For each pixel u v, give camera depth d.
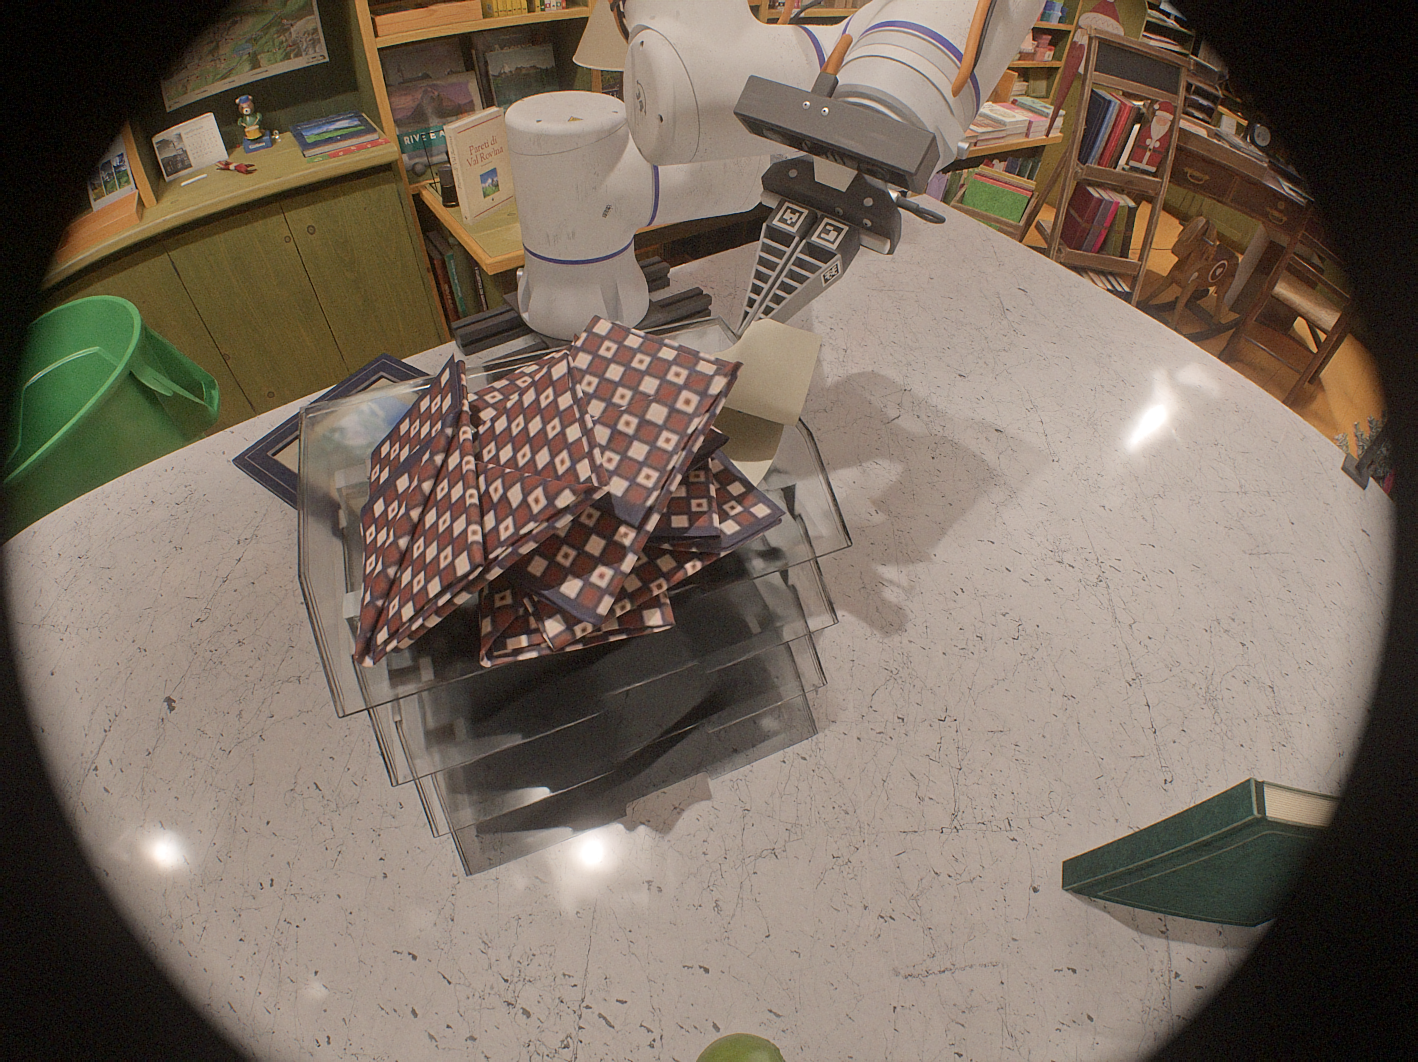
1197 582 0.704
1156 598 0.686
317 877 0.466
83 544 0.658
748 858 0.500
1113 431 0.878
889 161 0.320
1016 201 2.006
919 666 0.620
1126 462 0.836
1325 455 0.887
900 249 1.203
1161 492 0.801
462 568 0.302
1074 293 1.143
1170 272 2.474
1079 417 0.893
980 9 0.338
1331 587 0.707
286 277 1.609
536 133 0.671
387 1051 0.391
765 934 0.463
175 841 0.467
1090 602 0.679
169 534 0.677
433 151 1.813
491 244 1.499
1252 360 2.577
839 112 0.327
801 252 0.389
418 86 1.690
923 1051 0.410
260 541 0.678
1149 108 2.504
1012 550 0.723
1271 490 0.820
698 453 0.383
